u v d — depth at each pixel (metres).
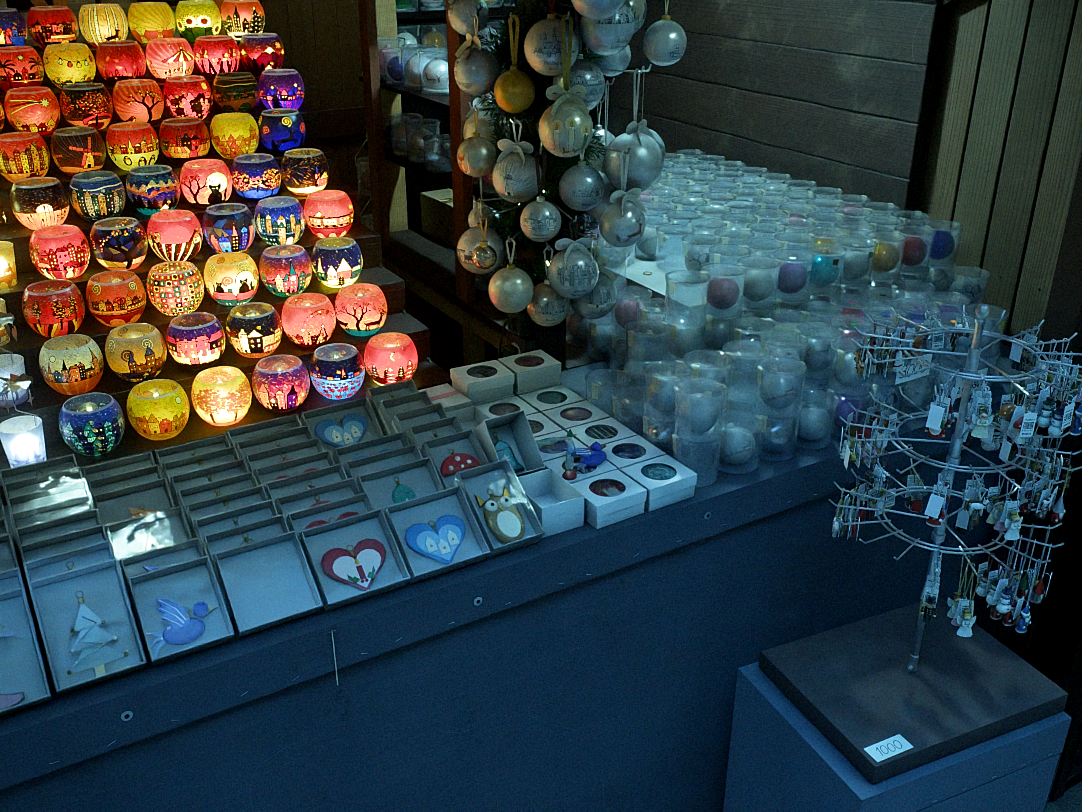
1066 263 1.979
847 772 1.669
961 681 1.807
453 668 1.643
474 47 1.956
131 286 2.010
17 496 1.542
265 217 2.228
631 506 1.721
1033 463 1.613
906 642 1.904
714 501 1.796
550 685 1.778
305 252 2.188
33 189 2.075
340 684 1.535
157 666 1.387
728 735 2.117
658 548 1.766
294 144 2.430
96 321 2.063
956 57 2.417
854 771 1.671
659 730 1.983
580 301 2.069
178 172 2.307
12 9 2.366
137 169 2.238
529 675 1.744
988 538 2.358
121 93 2.323
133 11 2.497
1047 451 1.655
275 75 2.476
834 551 2.062
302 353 2.106
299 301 2.170
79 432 1.817
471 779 1.765
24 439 1.783
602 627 1.786
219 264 2.096
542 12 1.924
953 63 2.428
